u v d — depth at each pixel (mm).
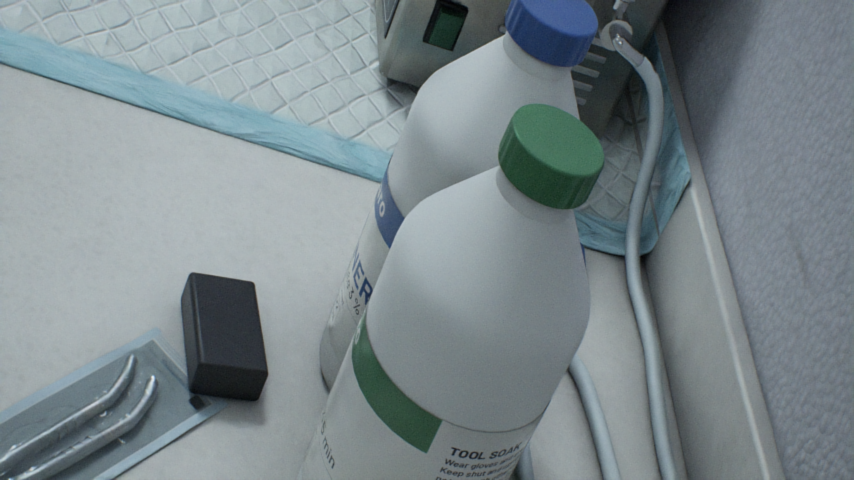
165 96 827
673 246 854
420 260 541
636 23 898
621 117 989
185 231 754
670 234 863
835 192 712
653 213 897
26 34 819
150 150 790
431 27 885
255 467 657
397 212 640
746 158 820
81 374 655
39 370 649
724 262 803
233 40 894
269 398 691
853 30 733
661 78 929
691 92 922
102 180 758
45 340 663
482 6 882
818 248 715
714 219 832
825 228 713
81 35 838
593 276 865
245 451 662
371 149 867
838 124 725
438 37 887
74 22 845
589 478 737
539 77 603
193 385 667
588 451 751
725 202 834
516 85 603
